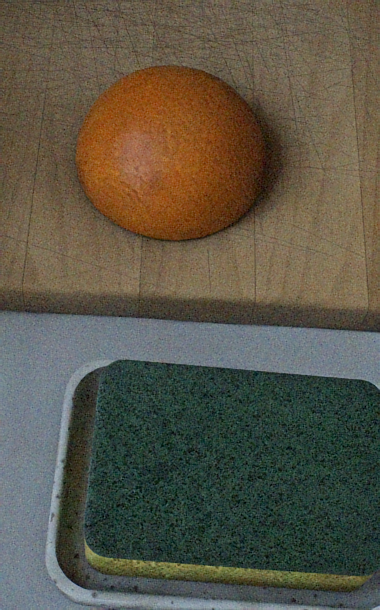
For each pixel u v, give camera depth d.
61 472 0.335
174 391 0.329
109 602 0.318
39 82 0.405
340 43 0.429
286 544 0.308
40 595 0.329
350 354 0.381
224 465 0.318
